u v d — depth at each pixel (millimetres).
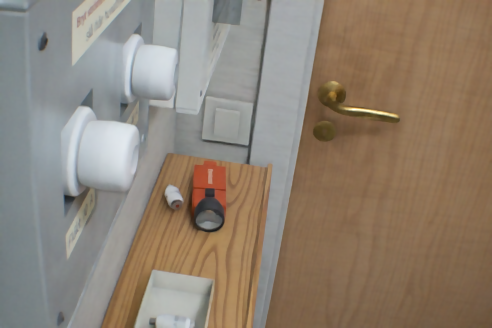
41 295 284
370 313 1381
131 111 422
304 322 1412
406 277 1319
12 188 253
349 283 1341
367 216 1248
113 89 363
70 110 288
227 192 951
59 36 255
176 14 553
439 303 1350
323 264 1320
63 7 253
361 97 1119
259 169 1015
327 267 1323
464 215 1226
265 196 939
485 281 1308
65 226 307
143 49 388
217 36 684
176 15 554
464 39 1042
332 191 1225
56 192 285
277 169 1104
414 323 1387
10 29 217
